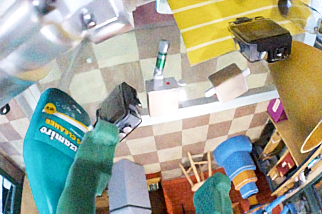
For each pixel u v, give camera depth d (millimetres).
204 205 117
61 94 236
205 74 1486
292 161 1591
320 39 1255
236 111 1909
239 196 2504
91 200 71
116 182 2001
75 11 56
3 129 1459
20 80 58
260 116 2083
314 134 226
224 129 2105
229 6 199
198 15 204
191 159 2229
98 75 1312
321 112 140
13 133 1534
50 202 147
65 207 59
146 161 2288
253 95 344
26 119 1445
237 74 250
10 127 1465
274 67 241
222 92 268
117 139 116
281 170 1799
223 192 123
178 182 2824
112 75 1338
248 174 2001
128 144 1967
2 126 1427
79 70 1245
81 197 69
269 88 353
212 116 1887
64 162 187
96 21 85
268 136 2535
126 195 1804
